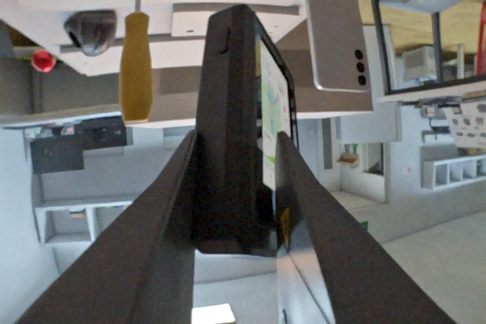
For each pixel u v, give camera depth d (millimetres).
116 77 2604
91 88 2549
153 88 1003
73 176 2580
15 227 1963
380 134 2470
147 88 235
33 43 2095
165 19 442
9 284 1834
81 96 2531
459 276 2430
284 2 376
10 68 2061
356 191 6415
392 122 2430
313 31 289
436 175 3739
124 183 2722
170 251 61
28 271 2059
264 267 3163
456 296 2146
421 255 2999
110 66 637
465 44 2844
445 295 2174
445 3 1477
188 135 89
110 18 370
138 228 56
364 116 2483
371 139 2494
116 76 2603
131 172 2731
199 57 676
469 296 2136
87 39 378
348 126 2526
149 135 2657
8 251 1853
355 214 3383
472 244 3055
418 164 3618
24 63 2265
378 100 1559
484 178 3765
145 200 63
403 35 2598
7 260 1834
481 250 2891
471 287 2251
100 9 356
